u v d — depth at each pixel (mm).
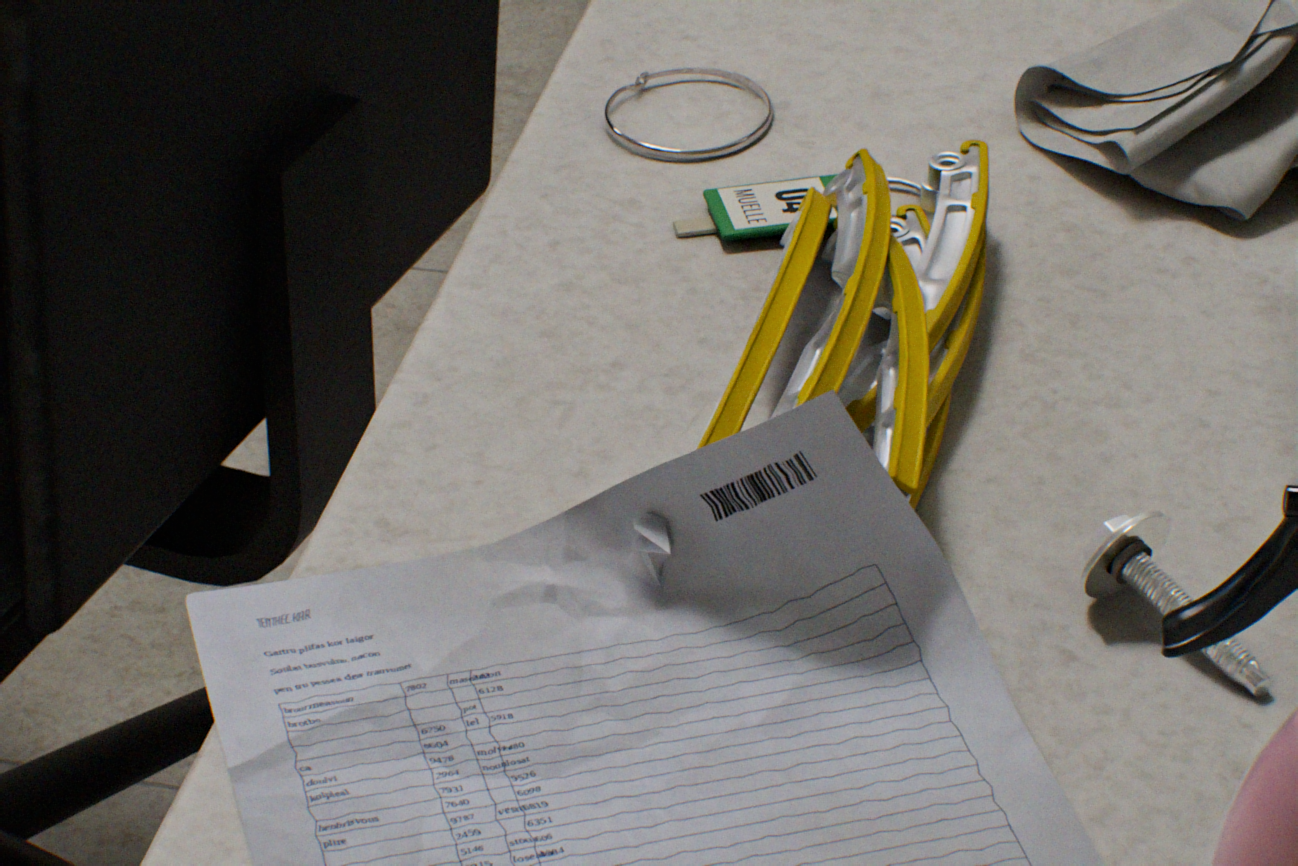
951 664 920
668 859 860
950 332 1025
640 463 1007
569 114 1183
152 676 2071
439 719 908
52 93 1193
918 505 987
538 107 1188
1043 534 975
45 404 1267
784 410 957
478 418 1027
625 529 954
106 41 1218
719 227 1107
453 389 1041
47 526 1303
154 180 1289
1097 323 1067
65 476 1299
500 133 2625
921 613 928
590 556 959
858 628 932
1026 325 1067
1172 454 1007
